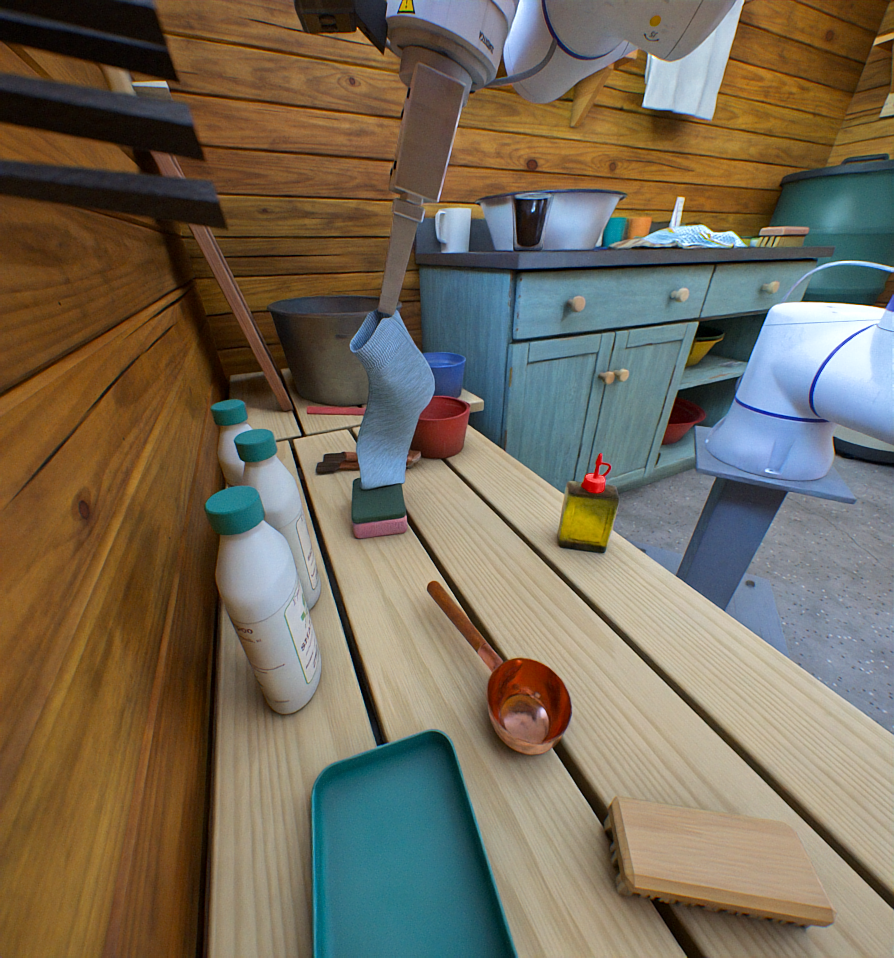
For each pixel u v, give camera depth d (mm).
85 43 80
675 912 203
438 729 260
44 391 198
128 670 211
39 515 171
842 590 1027
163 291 553
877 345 520
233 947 193
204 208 87
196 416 565
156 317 473
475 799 244
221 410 359
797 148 1684
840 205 1461
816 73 1547
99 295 306
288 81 897
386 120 1010
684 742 271
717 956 189
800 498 1404
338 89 941
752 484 759
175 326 576
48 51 80
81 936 137
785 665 320
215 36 818
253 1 819
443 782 249
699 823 208
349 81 943
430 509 519
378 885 209
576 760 263
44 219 245
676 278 991
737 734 275
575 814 237
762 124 1544
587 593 390
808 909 181
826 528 1253
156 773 214
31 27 76
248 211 971
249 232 990
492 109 1105
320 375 832
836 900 205
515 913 202
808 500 1392
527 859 220
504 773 256
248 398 929
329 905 202
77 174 78
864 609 973
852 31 1532
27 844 125
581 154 1277
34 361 196
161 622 269
